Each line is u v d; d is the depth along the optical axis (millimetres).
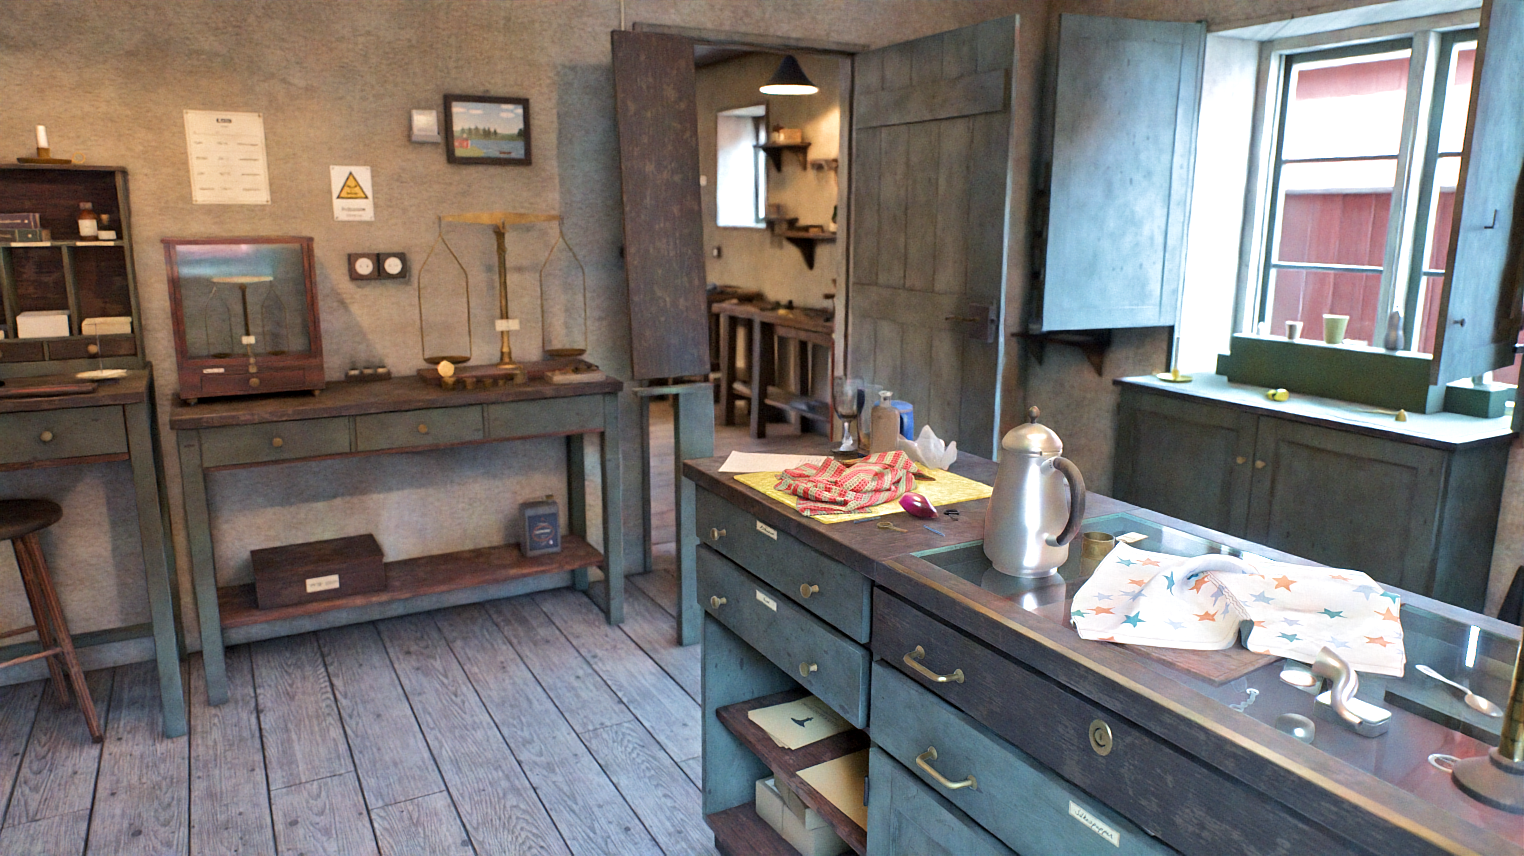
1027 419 4825
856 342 4232
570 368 3331
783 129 6412
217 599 2884
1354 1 3297
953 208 3579
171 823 2359
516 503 3704
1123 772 1121
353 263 3262
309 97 3142
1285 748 967
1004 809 1305
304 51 3113
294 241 2933
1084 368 4481
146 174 2975
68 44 2831
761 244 6926
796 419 6526
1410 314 3611
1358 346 3463
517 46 3413
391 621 3521
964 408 3626
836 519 1665
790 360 6733
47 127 2842
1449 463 2889
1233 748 978
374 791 2493
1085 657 1160
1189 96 3771
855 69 4105
